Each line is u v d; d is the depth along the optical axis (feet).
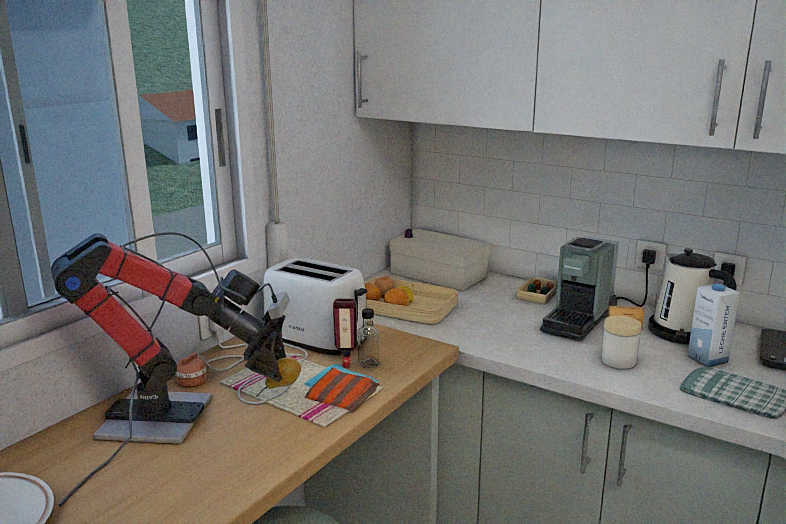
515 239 7.822
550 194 7.447
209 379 5.547
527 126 6.220
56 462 4.506
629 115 5.710
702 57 5.299
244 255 6.356
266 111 6.161
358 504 7.214
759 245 6.452
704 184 6.571
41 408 4.850
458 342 6.326
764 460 5.082
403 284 7.421
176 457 4.555
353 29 6.970
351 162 7.330
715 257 6.660
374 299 7.001
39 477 4.358
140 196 5.268
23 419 4.752
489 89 6.324
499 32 6.126
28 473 4.397
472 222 8.068
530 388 6.019
